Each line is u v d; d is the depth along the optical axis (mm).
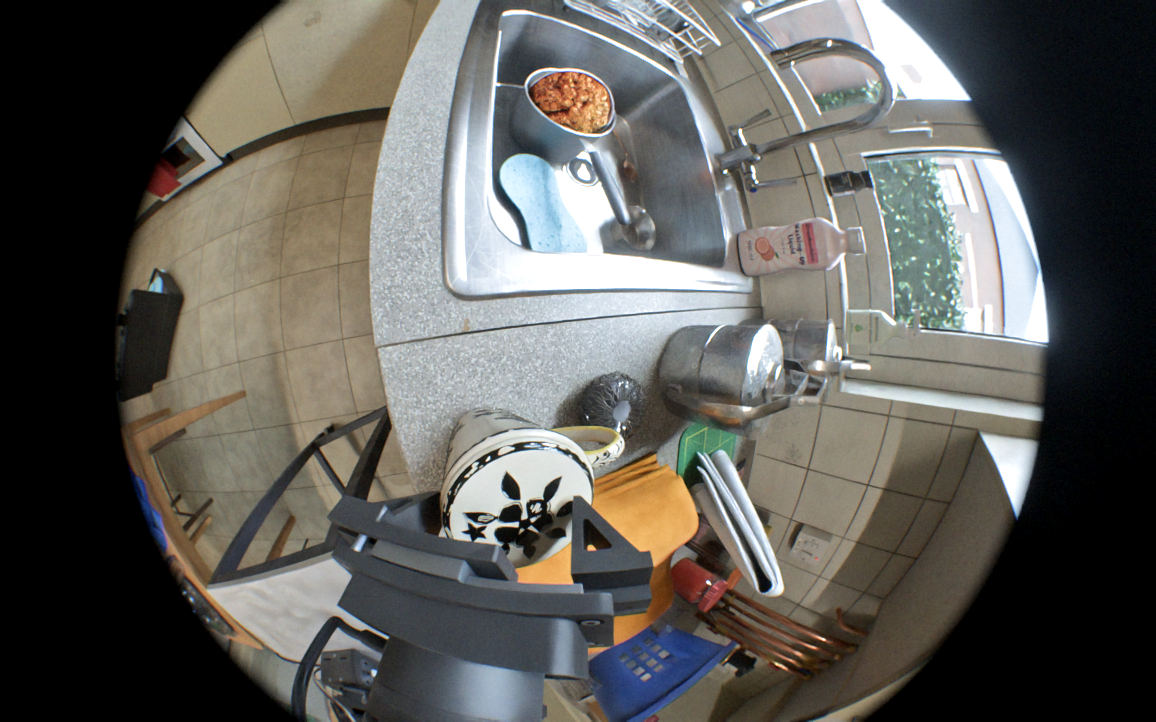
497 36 150
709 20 246
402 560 60
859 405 300
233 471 385
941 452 127
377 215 146
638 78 327
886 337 260
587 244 437
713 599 301
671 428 327
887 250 261
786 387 316
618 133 453
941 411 141
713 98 384
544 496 115
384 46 261
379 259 153
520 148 355
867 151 211
